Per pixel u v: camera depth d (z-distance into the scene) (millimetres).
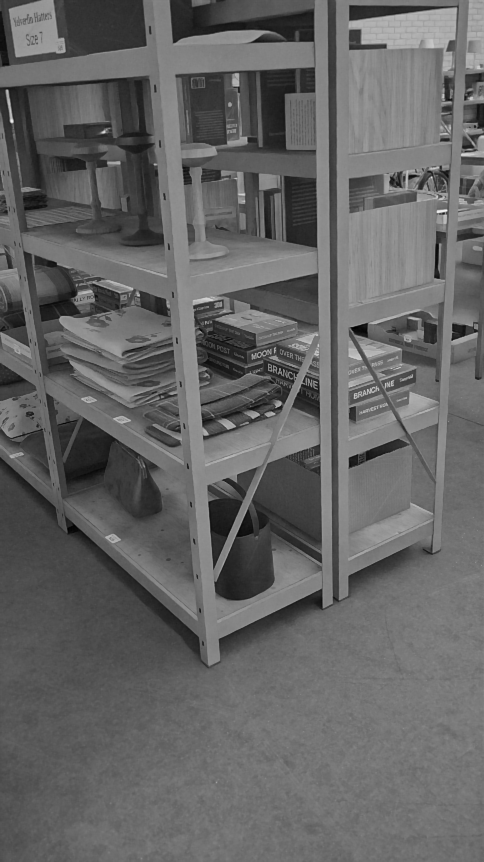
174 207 1611
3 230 2435
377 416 2251
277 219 2379
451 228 2103
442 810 1623
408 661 2039
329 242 1874
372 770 1725
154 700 1957
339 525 2189
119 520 2539
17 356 2701
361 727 1841
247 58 1612
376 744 1792
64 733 1872
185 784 1717
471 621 2173
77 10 1845
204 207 2738
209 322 2928
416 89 1943
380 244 2023
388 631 2153
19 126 3141
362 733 1824
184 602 2118
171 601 2144
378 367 2256
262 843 1574
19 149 3167
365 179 2143
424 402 2332
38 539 2693
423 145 1997
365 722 1854
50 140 3105
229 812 1645
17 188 2311
